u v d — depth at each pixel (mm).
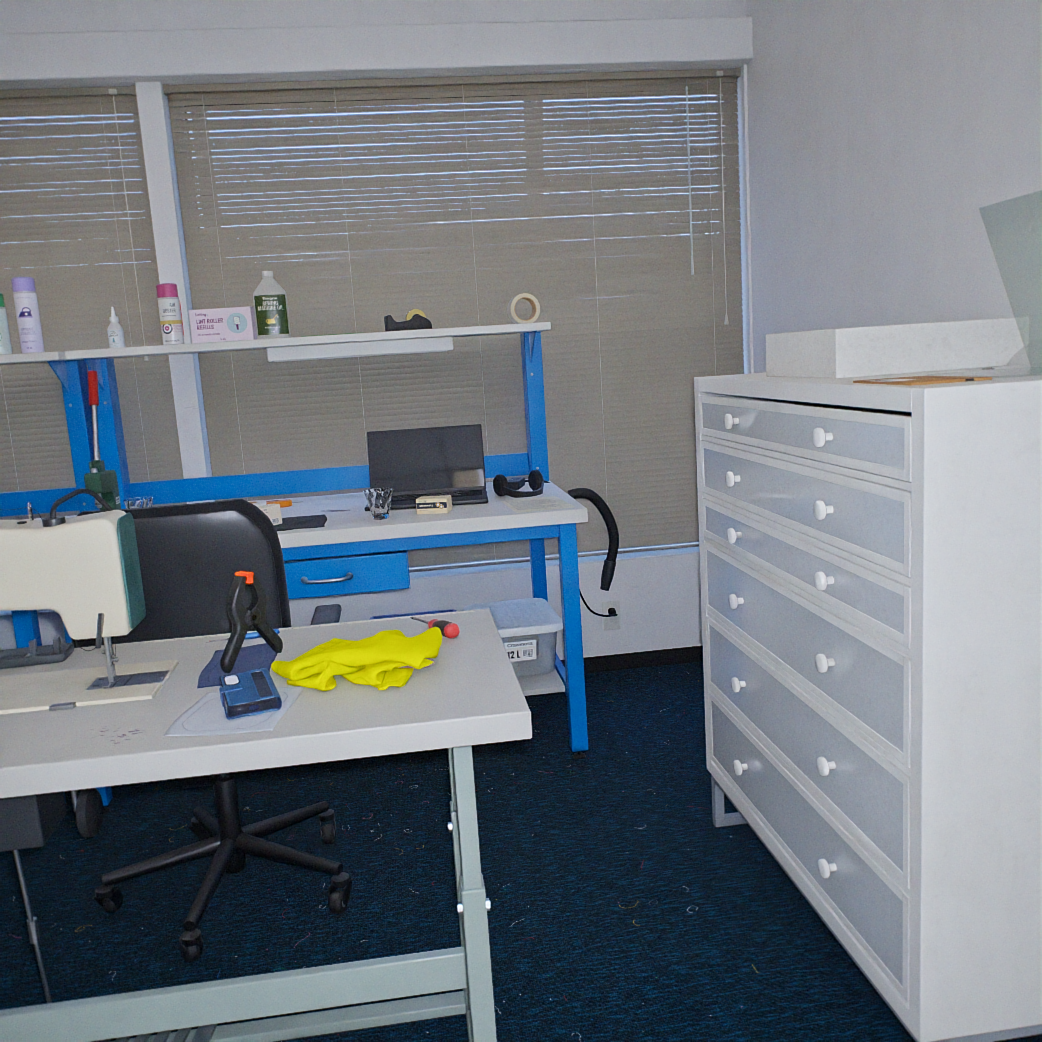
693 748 2955
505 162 3411
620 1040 1728
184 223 3307
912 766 1422
